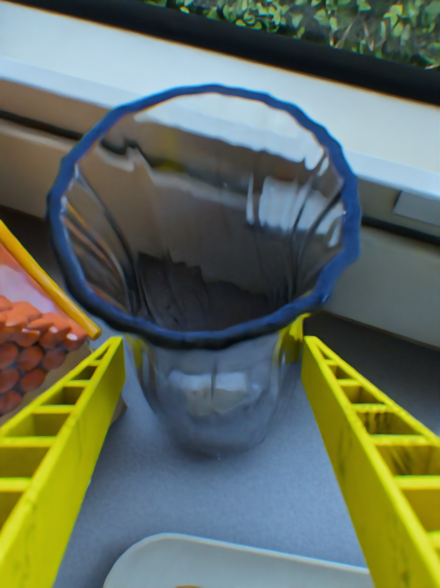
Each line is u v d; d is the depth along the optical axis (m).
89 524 0.252
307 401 0.278
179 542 0.235
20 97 0.200
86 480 0.106
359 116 0.199
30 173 0.240
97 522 0.253
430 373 0.283
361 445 0.092
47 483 0.081
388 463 0.094
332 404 0.114
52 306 0.162
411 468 0.094
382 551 0.080
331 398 0.115
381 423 0.106
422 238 0.193
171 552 0.238
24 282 0.155
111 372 0.132
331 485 0.259
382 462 0.086
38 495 0.077
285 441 0.269
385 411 0.105
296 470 0.262
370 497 0.086
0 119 0.215
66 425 0.098
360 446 0.092
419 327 0.238
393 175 0.168
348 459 0.100
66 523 0.092
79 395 0.117
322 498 0.256
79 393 0.117
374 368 0.285
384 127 0.196
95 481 0.261
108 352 0.136
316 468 0.262
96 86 0.189
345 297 0.238
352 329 0.296
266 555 0.230
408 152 0.190
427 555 0.065
